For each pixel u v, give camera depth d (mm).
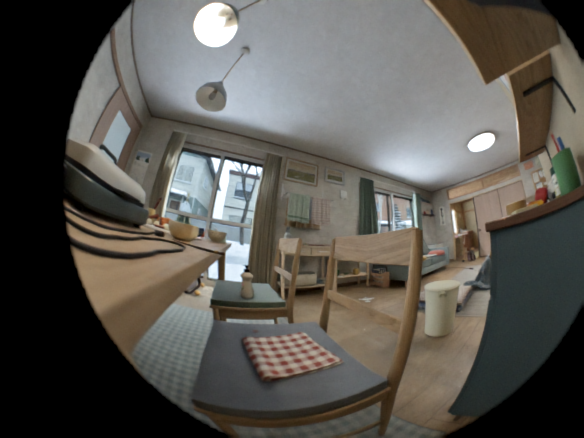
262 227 2193
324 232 2795
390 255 366
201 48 946
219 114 1952
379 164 3515
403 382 348
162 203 1427
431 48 1110
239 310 532
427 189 5054
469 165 3345
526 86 165
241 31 937
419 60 1278
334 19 962
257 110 1999
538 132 275
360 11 877
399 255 339
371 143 2794
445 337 654
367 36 1114
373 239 450
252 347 243
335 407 100
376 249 423
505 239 226
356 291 2267
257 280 1943
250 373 152
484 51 125
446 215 4637
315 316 1315
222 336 257
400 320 254
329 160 3322
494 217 3252
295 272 762
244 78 1479
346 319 1259
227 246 685
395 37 1085
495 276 226
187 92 1418
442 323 723
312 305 1628
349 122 2308
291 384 149
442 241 4536
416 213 4173
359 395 127
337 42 1190
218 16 432
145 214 267
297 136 2616
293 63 1395
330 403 104
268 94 1762
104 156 89
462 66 1190
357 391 137
